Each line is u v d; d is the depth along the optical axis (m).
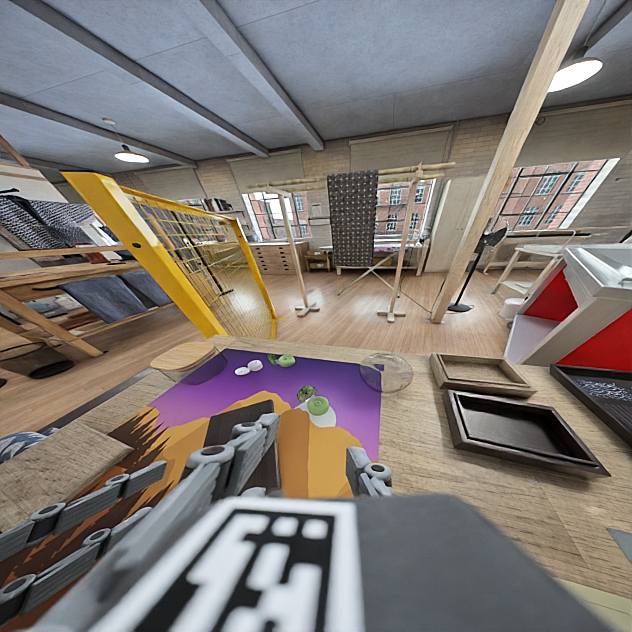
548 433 0.260
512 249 3.517
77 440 0.270
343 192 1.222
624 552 0.168
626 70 1.874
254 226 4.383
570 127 2.483
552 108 2.414
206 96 1.992
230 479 0.067
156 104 2.080
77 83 1.761
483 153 2.814
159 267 0.443
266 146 3.186
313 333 1.748
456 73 1.825
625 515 0.189
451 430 0.270
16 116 2.182
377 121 2.582
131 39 1.393
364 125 2.668
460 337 1.591
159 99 1.858
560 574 0.159
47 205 2.249
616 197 2.858
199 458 0.062
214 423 0.286
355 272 4.207
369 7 1.254
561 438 0.248
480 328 1.717
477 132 2.682
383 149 2.995
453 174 3.045
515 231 3.416
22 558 0.178
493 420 0.280
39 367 1.380
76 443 0.266
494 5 1.272
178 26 1.320
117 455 0.249
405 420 0.292
